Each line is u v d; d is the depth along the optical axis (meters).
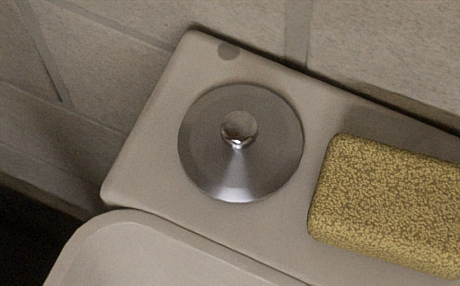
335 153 0.498
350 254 0.510
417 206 0.485
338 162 0.495
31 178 1.130
